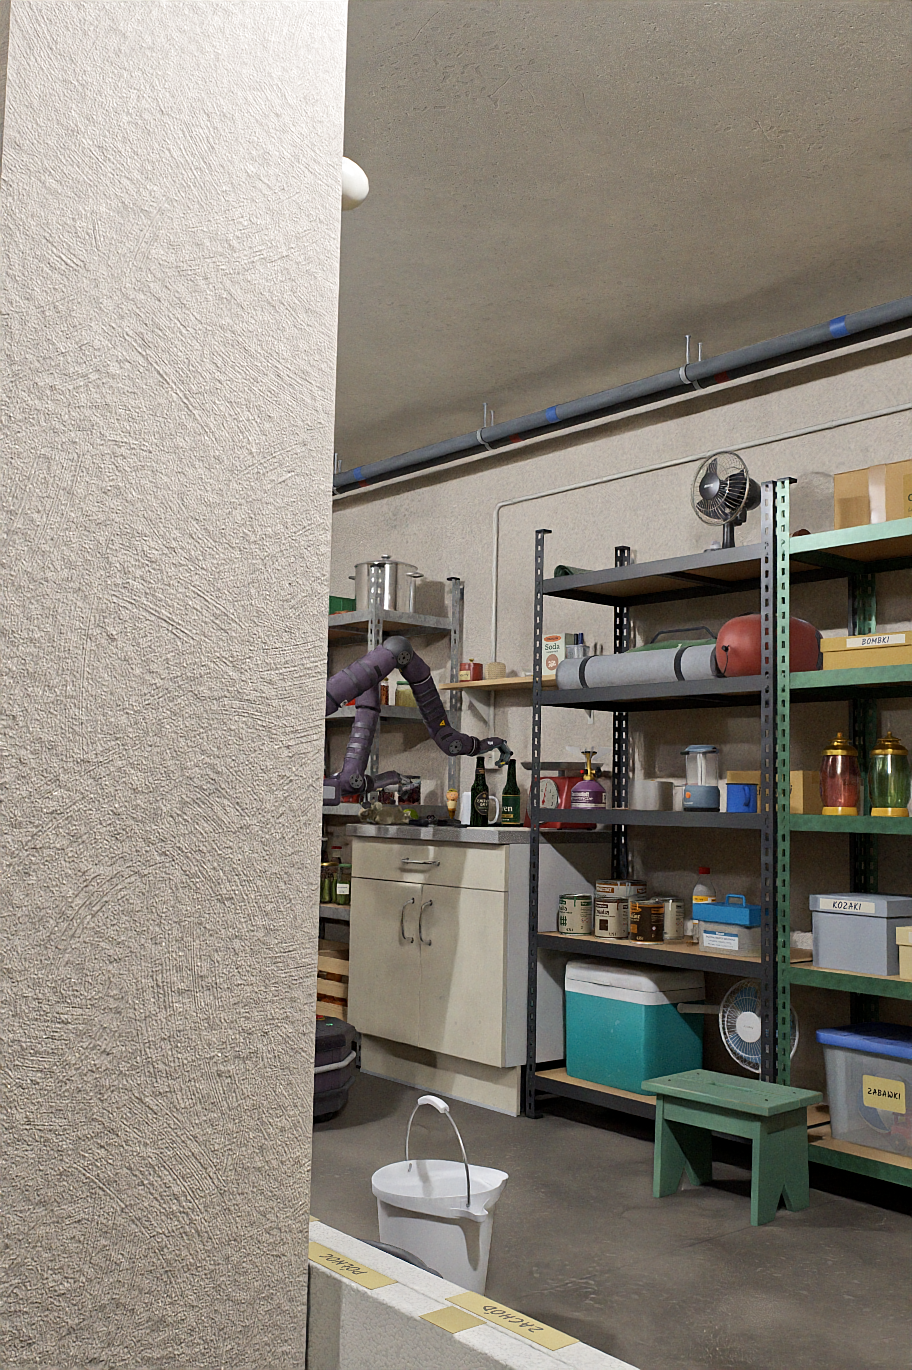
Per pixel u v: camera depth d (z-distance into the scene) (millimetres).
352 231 3232
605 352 4053
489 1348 1148
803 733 3781
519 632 4749
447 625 4938
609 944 3724
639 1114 3591
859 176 2896
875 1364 2220
